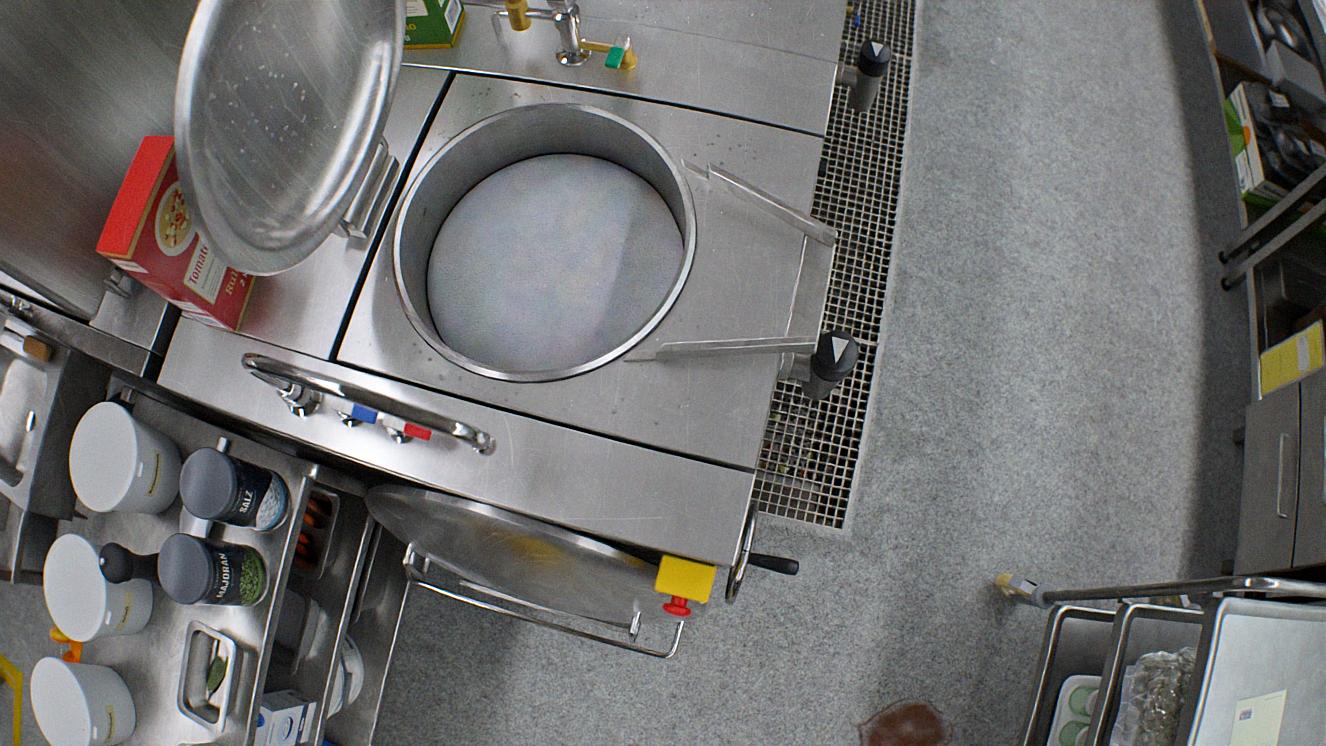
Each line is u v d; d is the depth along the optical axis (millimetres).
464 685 1686
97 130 875
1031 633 1672
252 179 778
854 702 1648
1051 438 1824
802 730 1633
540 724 1655
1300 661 834
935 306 1944
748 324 991
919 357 1903
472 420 963
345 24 862
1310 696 808
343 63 897
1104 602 1680
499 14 1066
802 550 1768
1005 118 2127
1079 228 2008
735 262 1018
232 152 722
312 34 808
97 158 892
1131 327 1909
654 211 1164
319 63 849
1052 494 1779
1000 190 2048
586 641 1717
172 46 982
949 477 1807
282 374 769
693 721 1650
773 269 1014
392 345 997
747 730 1639
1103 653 1437
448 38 1128
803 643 1700
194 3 995
